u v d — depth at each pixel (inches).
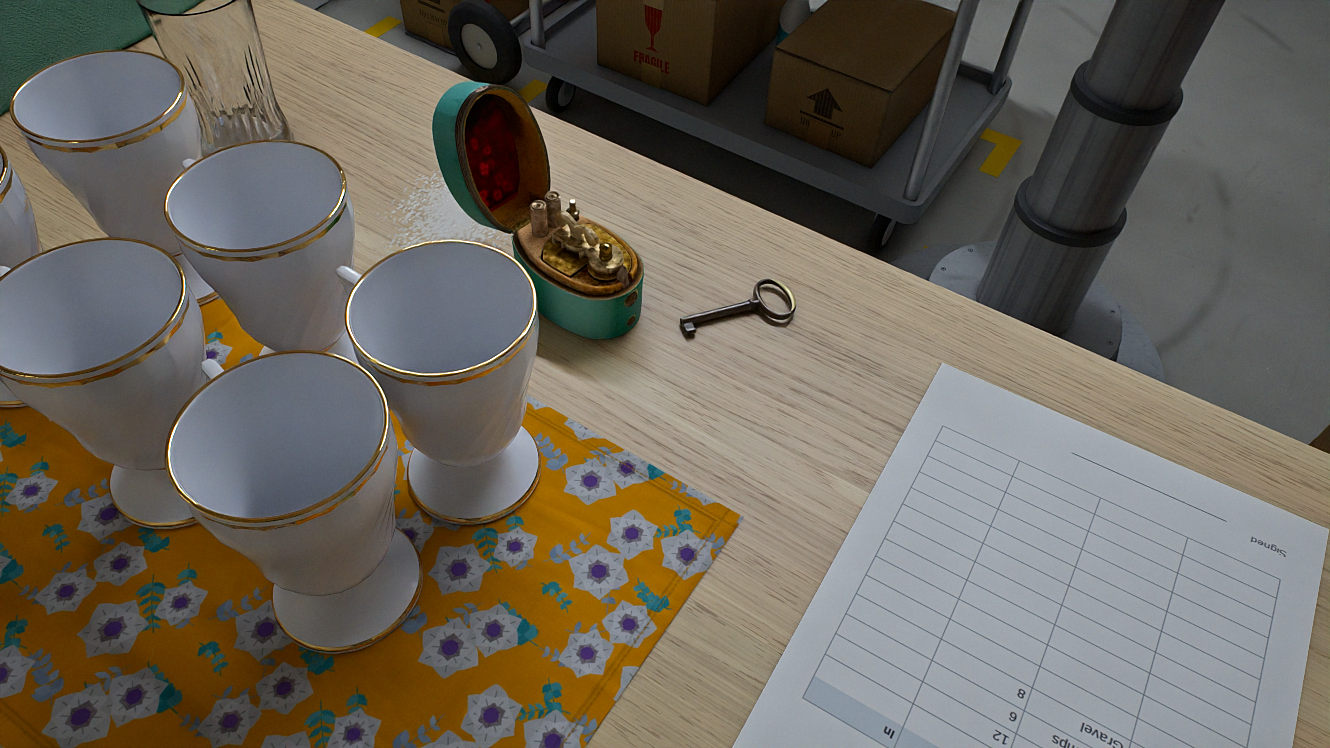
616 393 22.35
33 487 20.20
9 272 17.04
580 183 27.17
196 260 18.15
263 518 14.05
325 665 17.95
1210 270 77.64
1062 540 20.19
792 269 25.22
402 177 27.07
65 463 20.60
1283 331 73.55
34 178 26.46
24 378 15.62
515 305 18.25
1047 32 99.92
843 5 77.71
